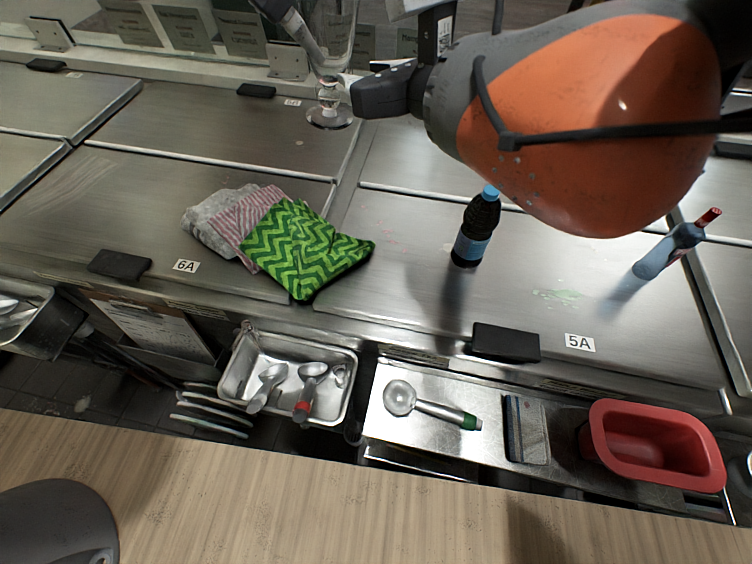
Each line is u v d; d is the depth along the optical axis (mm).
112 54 1048
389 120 878
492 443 570
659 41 176
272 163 781
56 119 878
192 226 636
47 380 1405
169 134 843
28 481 439
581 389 544
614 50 181
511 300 579
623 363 518
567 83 192
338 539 406
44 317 683
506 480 1209
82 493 416
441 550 401
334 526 413
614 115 176
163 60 1027
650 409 505
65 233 661
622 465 464
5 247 667
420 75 313
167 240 652
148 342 818
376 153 802
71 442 464
